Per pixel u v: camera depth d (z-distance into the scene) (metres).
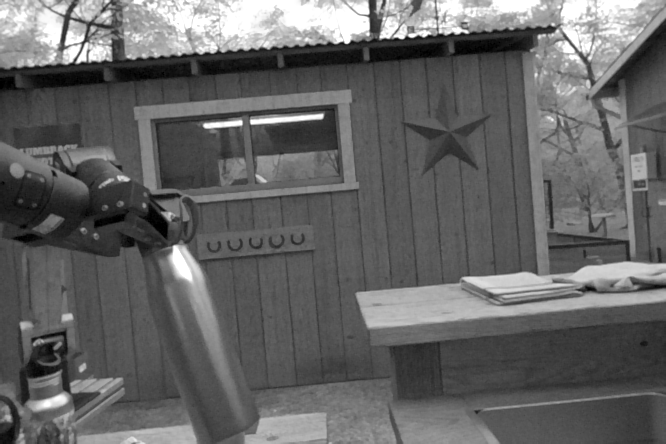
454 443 0.768
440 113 3.552
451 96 3.567
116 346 3.549
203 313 0.536
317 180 3.568
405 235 3.587
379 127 3.559
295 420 0.935
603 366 0.969
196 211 0.556
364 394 3.346
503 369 0.963
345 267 3.580
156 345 3.557
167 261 0.542
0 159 0.356
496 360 0.962
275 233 3.538
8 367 3.531
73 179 0.424
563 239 6.007
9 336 3.524
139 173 3.518
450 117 3.538
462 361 0.960
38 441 0.737
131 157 3.513
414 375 0.958
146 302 3.546
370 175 3.567
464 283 1.168
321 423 0.912
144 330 3.551
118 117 3.502
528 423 0.880
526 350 0.963
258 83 3.525
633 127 7.898
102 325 3.549
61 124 3.488
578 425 0.882
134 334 3.550
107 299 3.537
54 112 3.489
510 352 0.963
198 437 0.518
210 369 0.520
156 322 0.539
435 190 3.599
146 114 3.490
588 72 13.718
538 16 13.112
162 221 0.496
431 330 0.898
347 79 3.558
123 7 6.554
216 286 3.558
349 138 3.537
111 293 3.537
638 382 0.939
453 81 3.576
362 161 3.562
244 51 3.439
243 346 3.575
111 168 0.652
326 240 3.571
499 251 3.610
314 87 3.537
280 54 3.384
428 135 3.556
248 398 0.538
